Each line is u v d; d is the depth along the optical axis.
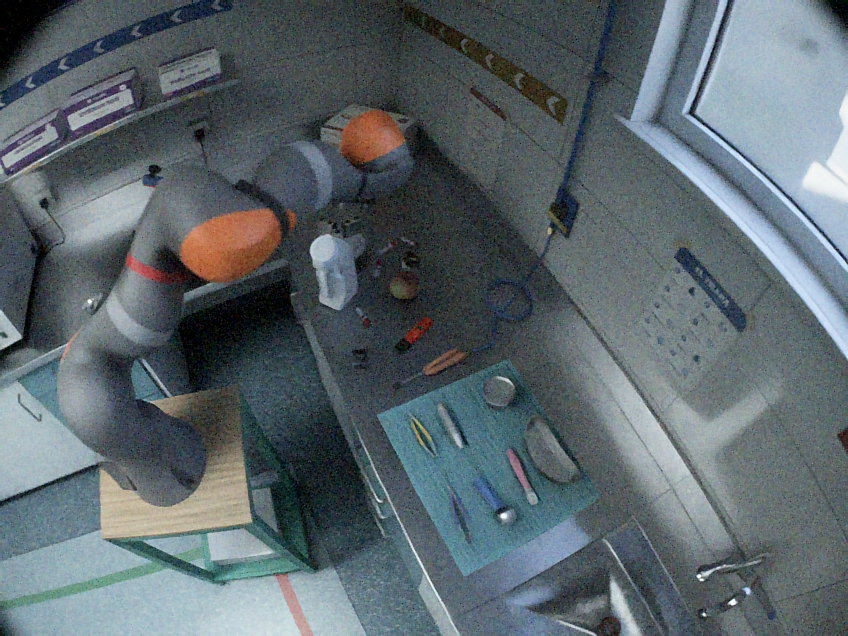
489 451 1.111
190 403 1.122
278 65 1.461
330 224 1.317
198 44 1.223
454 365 1.245
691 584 0.931
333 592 1.671
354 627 1.597
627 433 1.163
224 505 0.984
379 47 1.589
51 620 1.321
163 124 1.399
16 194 1.177
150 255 0.617
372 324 1.300
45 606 1.351
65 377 0.647
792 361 0.666
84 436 0.653
